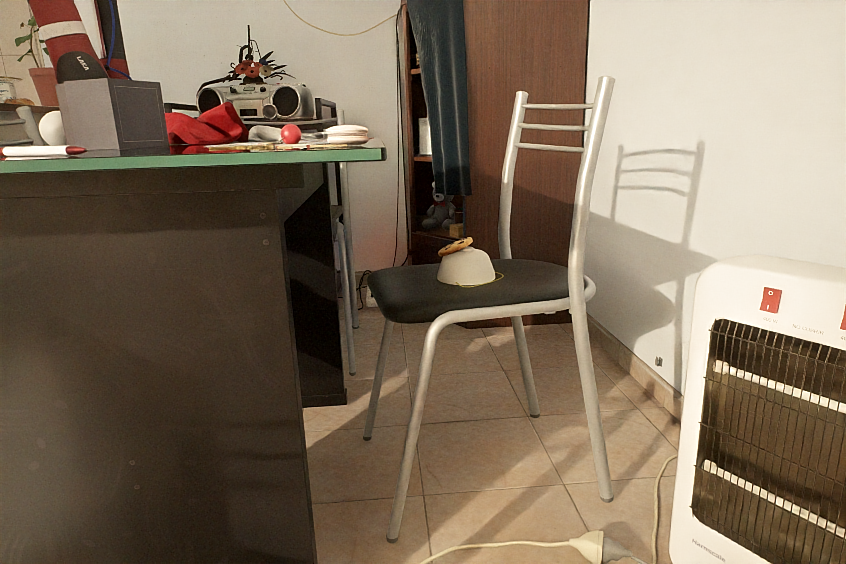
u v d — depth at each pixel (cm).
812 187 100.5
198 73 259.4
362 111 269.8
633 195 171.5
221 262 75.0
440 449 140.8
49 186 67.9
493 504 119.7
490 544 107.3
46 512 82.6
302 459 83.8
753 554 80.0
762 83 112.0
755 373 80.2
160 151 115.5
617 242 184.9
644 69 160.4
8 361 76.2
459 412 158.8
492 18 194.6
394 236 287.2
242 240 74.5
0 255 72.4
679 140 143.8
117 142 85.1
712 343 80.7
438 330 101.1
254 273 75.8
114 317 75.8
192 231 73.6
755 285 73.0
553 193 212.6
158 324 76.5
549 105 126.2
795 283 68.9
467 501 120.9
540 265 126.8
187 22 253.5
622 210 179.8
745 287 74.1
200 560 86.9
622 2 172.1
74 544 84.4
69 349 76.4
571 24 197.2
